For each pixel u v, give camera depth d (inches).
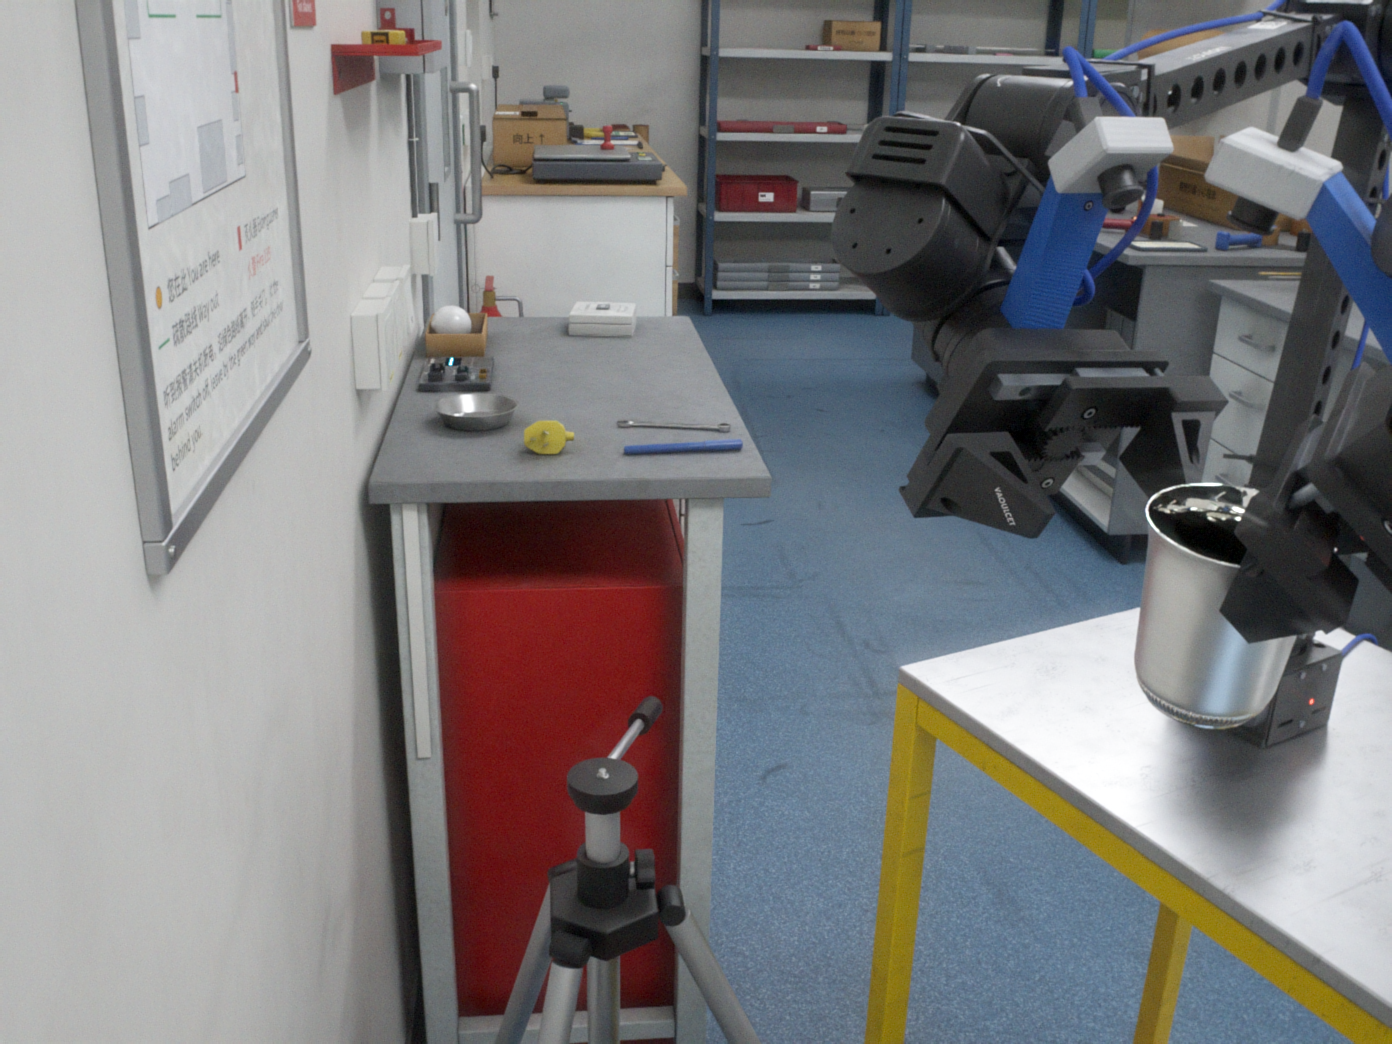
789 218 252.71
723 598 132.02
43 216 20.74
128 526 24.91
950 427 22.98
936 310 23.96
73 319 22.08
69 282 21.90
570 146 148.17
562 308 143.71
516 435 62.09
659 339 81.32
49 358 20.96
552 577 62.38
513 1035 50.48
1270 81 31.09
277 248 38.47
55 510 21.13
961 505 22.30
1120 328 148.03
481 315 81.02
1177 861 35.67
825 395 204.75
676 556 65.15
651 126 260.52
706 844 64.43
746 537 147.74
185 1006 27.89
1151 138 20.77
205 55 30.19
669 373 73.55
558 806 65.37
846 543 146.67
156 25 26.24
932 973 80.14
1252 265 131.32
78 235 22.35
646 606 61.97
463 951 67.90
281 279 39.02
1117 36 263.64
